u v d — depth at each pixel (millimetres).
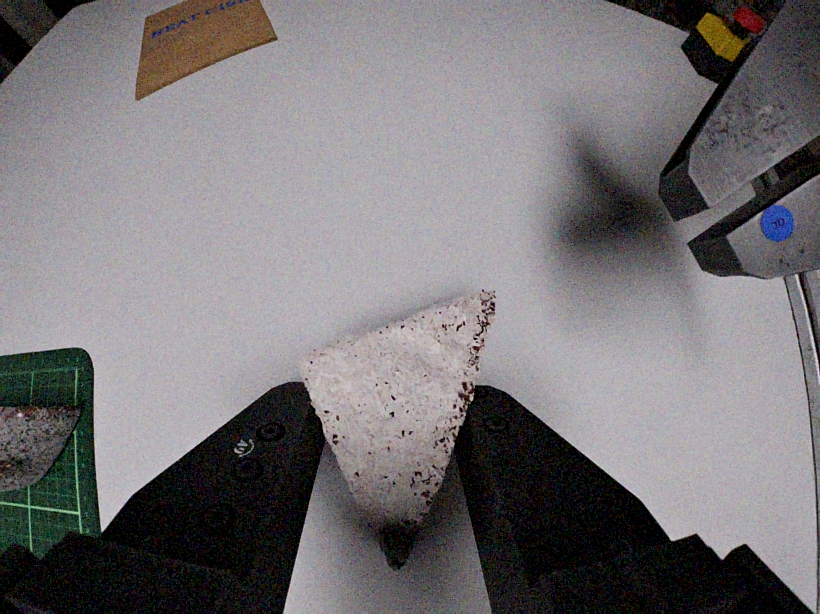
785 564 119
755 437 145
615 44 255
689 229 186
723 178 51
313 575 123
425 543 131
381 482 83
